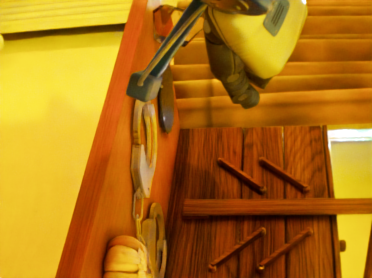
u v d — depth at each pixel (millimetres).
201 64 1037
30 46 1573
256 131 835
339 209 695
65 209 1148
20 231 1132
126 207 559
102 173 493
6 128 1353
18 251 1099
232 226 725
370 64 960
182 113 994
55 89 1418
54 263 1064
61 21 1515
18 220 1152
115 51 1478
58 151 1265
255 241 702
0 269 1078
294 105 949
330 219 713
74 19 1509
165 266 703
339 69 979
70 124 1318
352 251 955
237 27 508
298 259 672
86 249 443
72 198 1164
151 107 626
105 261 479
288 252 682
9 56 1560
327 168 761
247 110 968
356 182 1050
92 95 1374
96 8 1520
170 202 773
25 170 1245
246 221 726
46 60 1511
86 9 1527
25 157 1273
